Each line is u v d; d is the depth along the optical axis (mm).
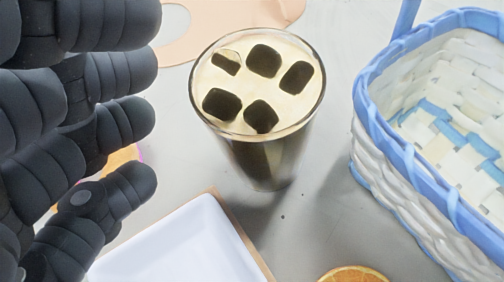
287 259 224
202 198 204
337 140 263
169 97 308
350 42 313
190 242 217
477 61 194
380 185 181
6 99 53
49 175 78
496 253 106
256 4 354
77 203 99
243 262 184
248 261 182
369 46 307
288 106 148
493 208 214
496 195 217
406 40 166
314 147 263
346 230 228
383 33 314
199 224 214
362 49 307
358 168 201
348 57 304
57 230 89
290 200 245
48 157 79
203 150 275
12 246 61
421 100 243
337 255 220
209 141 279
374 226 226
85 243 92
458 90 217
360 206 235
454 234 136
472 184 224
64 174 83
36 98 60
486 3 318
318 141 265
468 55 196
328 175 250
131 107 105
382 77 180
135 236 196
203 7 364
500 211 212
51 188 78
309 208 240
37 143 80
